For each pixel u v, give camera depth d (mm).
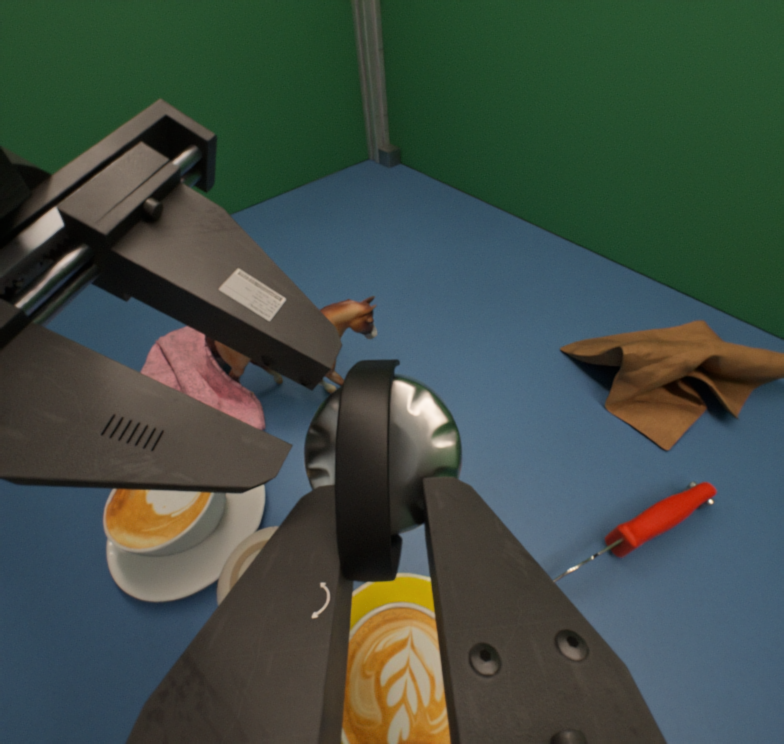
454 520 108
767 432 429
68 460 89
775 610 325
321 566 97
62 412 91
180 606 349
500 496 398
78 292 117
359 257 681
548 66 557
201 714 70
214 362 456
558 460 420
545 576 91
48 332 96
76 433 91
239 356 411
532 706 68
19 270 101
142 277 117
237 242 128
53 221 106
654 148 510
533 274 626
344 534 91
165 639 334
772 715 285
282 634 82
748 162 447
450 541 102
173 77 620
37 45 512
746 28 394
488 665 73
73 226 105
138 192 112
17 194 91
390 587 335
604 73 509
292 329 125
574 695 70
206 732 67
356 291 622
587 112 549
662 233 558
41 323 109
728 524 370
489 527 106
